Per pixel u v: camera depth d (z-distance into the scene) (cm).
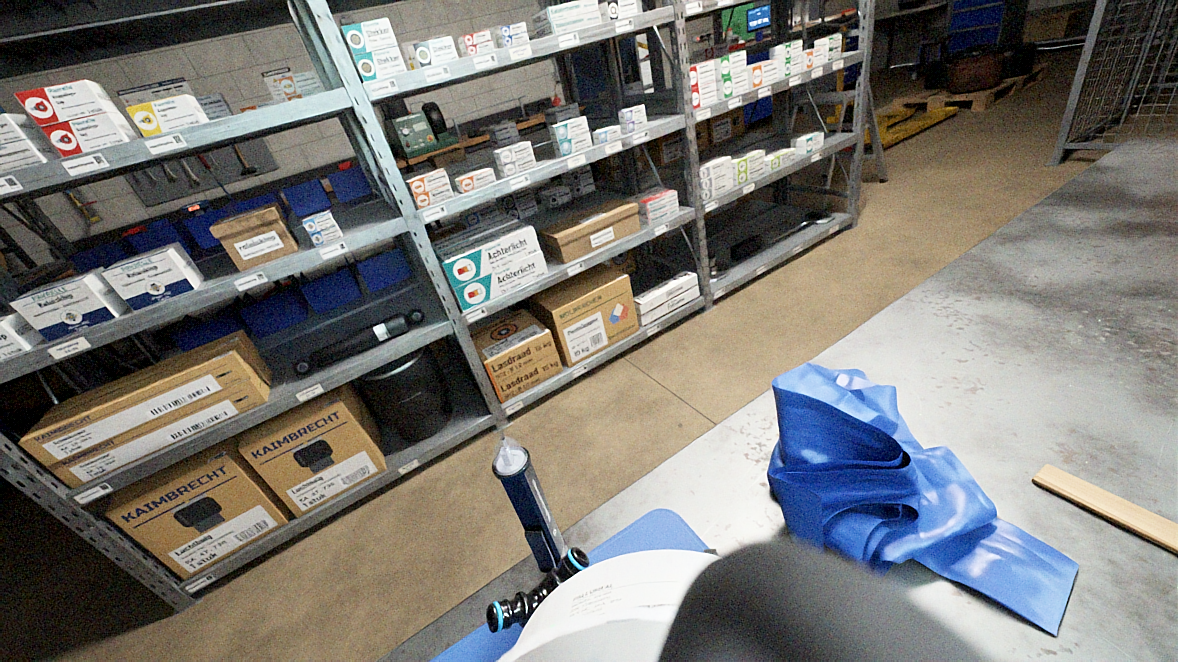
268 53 344.6
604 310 198.5
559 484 157.4
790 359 184.1
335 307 202.4
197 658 134.0
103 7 127.8
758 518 36.4
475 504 158.7
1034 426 37.5
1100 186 68.1
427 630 35.0
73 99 101.9
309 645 129.2
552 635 6.5
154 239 172.4
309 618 136.5
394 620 129.6
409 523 158.5
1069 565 28.4
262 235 130.0
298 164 377.4
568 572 29.5
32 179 101.1
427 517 158.9
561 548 34.6
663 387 187.9
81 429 122.2
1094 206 63.8
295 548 161.1
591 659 5.6
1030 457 35.4
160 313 120.4
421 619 127.9
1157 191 63.2
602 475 156.3
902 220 263.3
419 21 385.7
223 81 337.4
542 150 191.2
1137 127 295.8
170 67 321.3
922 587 29.7
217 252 167.3
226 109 179.7
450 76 135.8
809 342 190.3
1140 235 55.7
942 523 30.5
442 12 391.8
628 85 263.7
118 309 120.6
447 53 135.7
